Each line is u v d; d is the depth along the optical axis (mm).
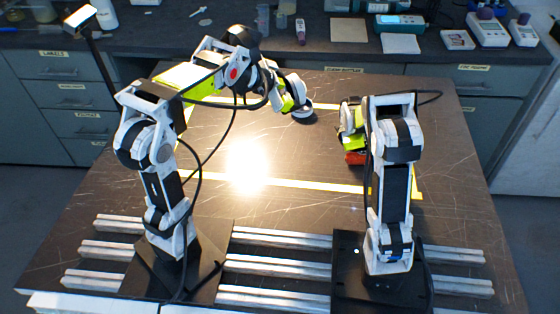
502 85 1516
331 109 1217
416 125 597
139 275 784
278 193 978
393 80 1328
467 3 1713
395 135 586
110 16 1514
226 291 771
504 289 799
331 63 1487
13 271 1762
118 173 1028
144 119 591
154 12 1660
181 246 742
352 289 753
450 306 774
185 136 1130
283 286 803
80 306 779
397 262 723
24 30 1546
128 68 1700
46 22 1591
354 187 991
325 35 1518
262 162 1055
